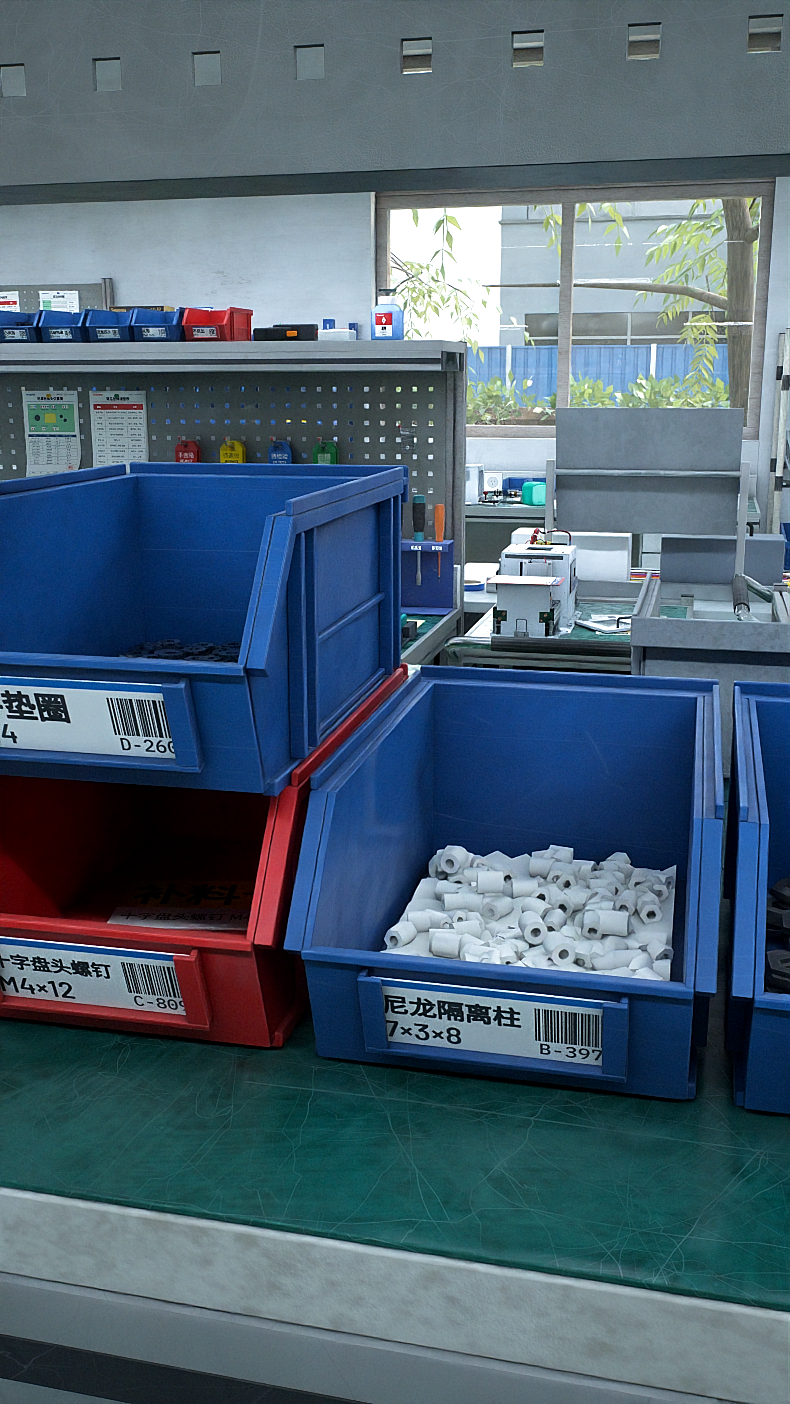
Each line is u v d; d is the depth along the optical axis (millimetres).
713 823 316
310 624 352
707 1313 256
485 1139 308
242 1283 282
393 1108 321
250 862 473
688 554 3259
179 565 472
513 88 435
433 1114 318
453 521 3020
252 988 335
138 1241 286
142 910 428
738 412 3030
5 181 485
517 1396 269
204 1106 322
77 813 434
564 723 451
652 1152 303
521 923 379
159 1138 309
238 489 460
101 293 6353
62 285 6391
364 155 452
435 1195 287
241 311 2891
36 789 405
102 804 453
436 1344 273
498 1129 312
